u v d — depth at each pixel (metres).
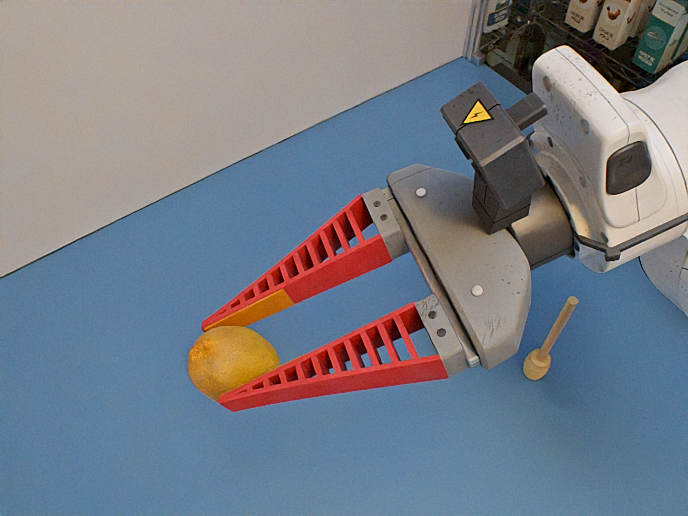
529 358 0.694
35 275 0.802
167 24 0.701
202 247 0.830
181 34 0.721
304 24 0.824
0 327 0.755
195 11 0.711
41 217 0.776
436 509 0.627
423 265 0.340
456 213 0.335
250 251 0.826
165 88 0.759
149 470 0.650
